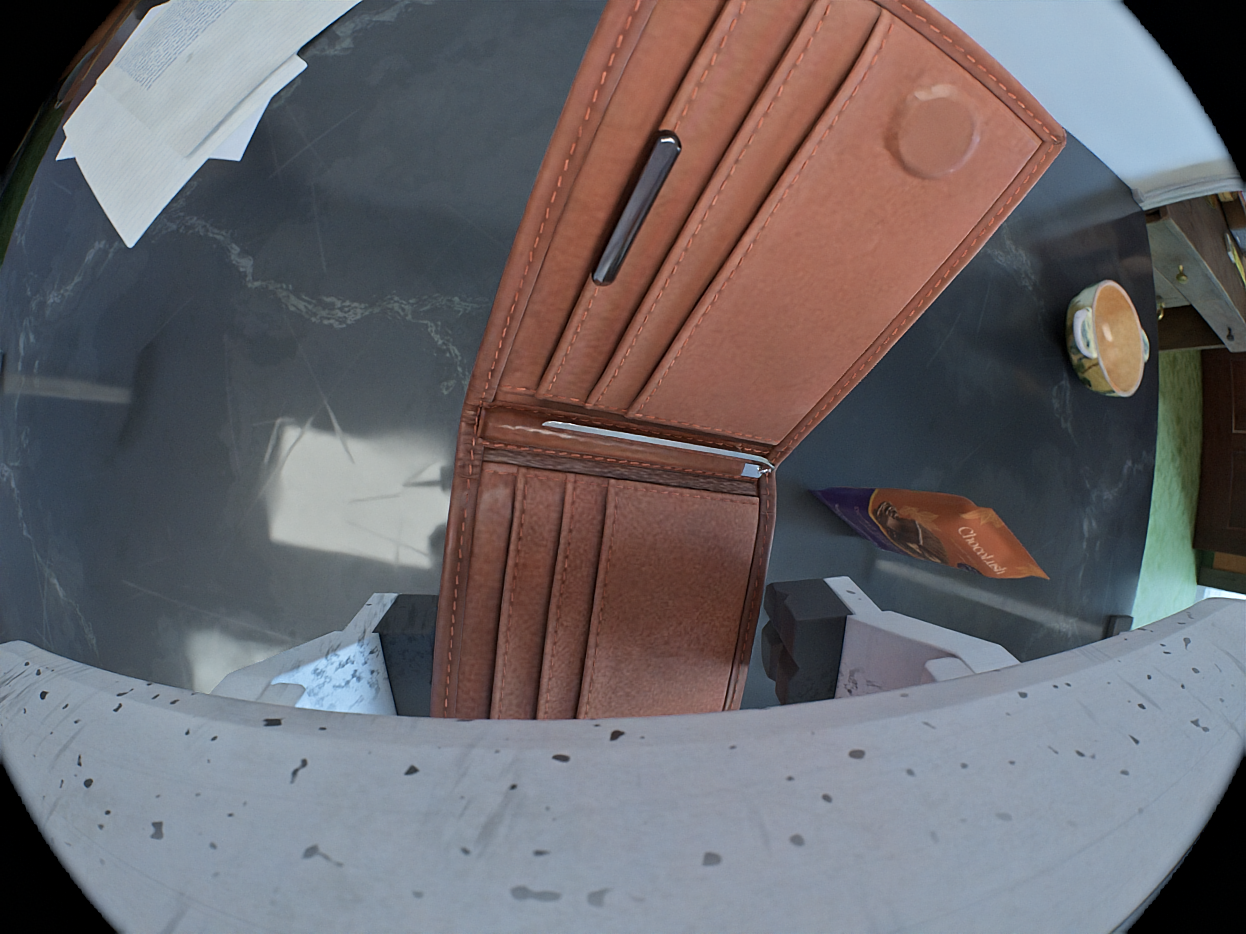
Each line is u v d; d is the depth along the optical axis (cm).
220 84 34.3
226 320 36.5
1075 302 47.9
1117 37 28.6
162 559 36.0
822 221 5.8
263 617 38.0
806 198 5.6
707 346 7.3
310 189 37.2
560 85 40.5
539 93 40.3
